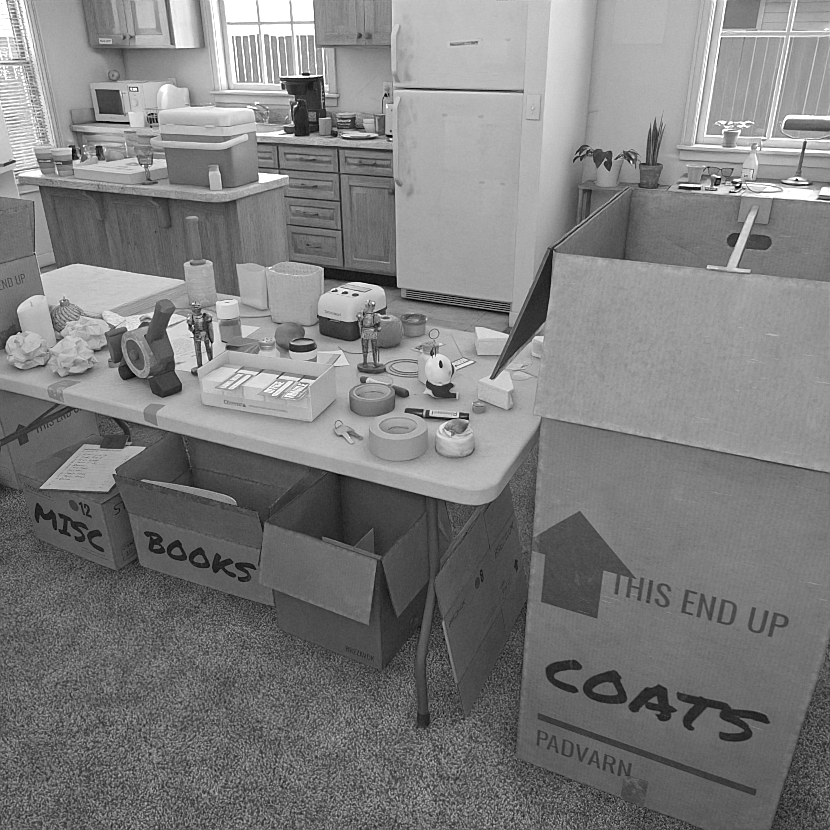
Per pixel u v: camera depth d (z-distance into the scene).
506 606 2.073
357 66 5.008
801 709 1.363
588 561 1.429
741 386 1.125
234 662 2.015
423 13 3.929
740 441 1.138
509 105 3.932
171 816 1.621
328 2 4.585
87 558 2.405
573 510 1.398
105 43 5.393
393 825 1.601
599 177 4.414
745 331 1.110
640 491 1.321
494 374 1.353
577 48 4.070
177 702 1.894
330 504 2.226
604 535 1.390
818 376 1.080
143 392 1.763
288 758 1.749
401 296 4.745
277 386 1.633
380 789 1.676
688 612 1.380
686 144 4.344
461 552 1.817
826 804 1.633
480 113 4.013
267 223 3.388
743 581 1.307
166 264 3.479
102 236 3.579
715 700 1.433
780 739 1.408
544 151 3.887
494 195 4.163
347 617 1.956
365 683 1.945
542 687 1.612
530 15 3.604
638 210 1.710
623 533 1.371
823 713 1.853
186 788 1.677
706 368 1.141
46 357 1.918
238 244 3.255
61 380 1.828
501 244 4.261
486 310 4.557
